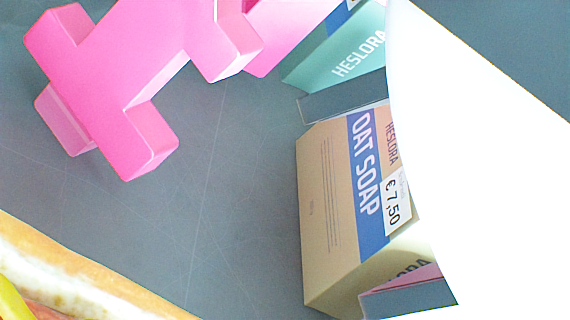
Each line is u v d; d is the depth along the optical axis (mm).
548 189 134
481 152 139
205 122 422
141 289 291
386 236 379
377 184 394
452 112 141
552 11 124
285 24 420
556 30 123
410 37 148
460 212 143
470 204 142
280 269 403
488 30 133
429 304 168
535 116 134
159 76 344
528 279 140
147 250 367
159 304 290
